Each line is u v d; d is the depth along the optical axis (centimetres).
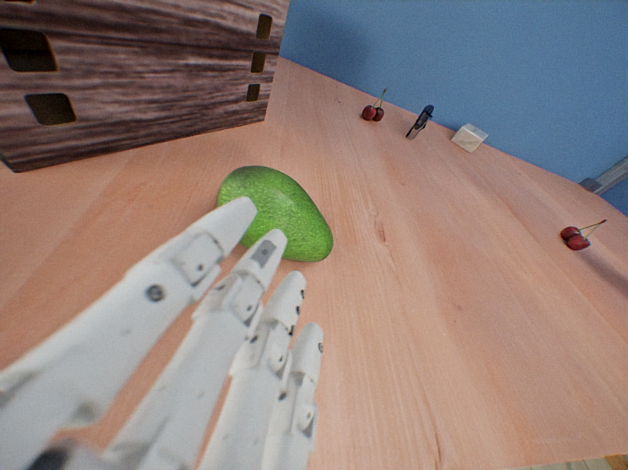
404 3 51.1
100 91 16.2
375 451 12.6
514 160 76.7
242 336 6.6
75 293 12.4
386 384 15.1
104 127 17.6
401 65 59.4
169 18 16.7
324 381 13.9
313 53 56.6
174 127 22.2
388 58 58.2
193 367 5.1
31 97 19.7
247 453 5.3
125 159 19.4
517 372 19.6
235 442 5.4
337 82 60.3
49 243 13.5
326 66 58.7
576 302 30.8
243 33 21.9
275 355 7.6
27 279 12.0
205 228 7.0
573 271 36.8
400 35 55.0
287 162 27.8
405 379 15.8
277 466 6.3
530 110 69.3
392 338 17.4
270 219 14.4
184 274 6.1
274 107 36.5
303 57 57.1
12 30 22.1
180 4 16.7
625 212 83.2
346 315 17.3
